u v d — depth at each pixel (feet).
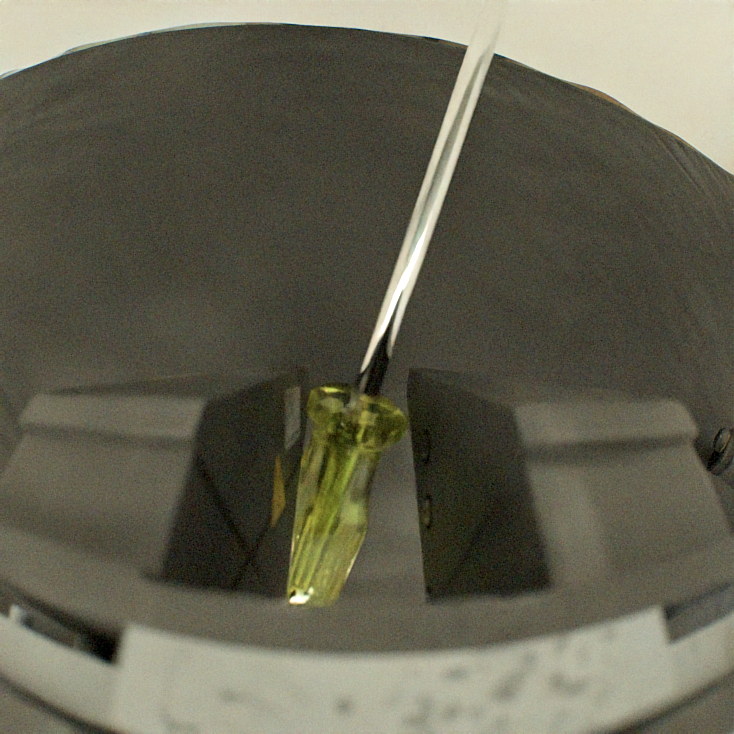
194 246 0.684
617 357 0.764
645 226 0.813
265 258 0.697
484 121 0.781
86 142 0.673
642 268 0.797
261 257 0.696
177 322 0.669
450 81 0.784
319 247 0.710
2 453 0.596
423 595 0.675
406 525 0.684
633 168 0.831
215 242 0.689
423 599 0.674
